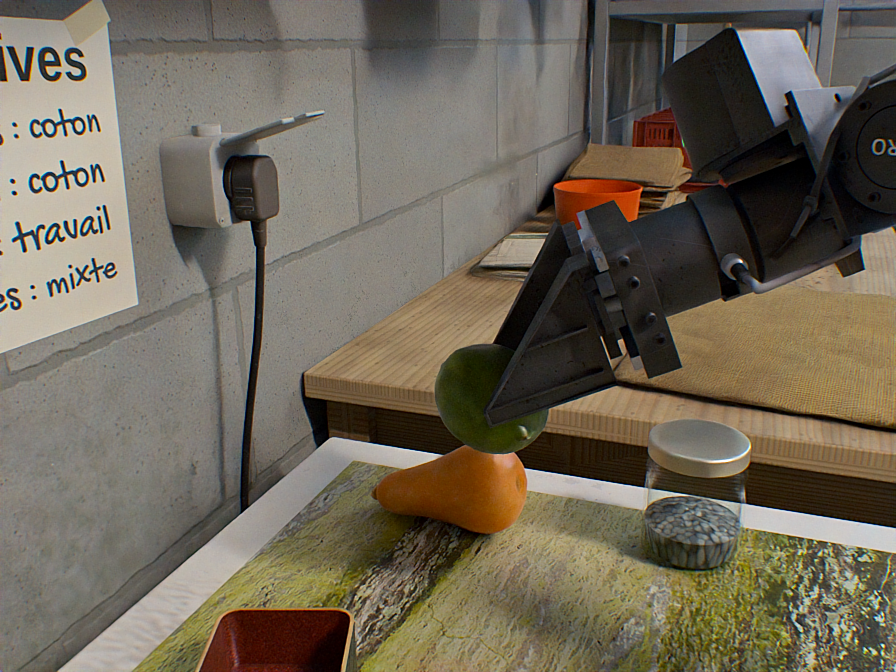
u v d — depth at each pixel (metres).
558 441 0.823
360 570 0.589
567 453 0.824
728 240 0.426
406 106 1.054
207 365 0.730
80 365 0.592
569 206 1.418
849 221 0.395
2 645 0.553
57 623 0.596
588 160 1.658
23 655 0.570
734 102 0.425
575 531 0.631
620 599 0.553
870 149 0.383
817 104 0.408
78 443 0.598
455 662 0.499
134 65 0.611
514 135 1.485
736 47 0.418
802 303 1.036
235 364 0.768
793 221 0.423
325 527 0.643
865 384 0.775
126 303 0.627
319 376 0.869
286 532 0.637
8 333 0.531
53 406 0.573
